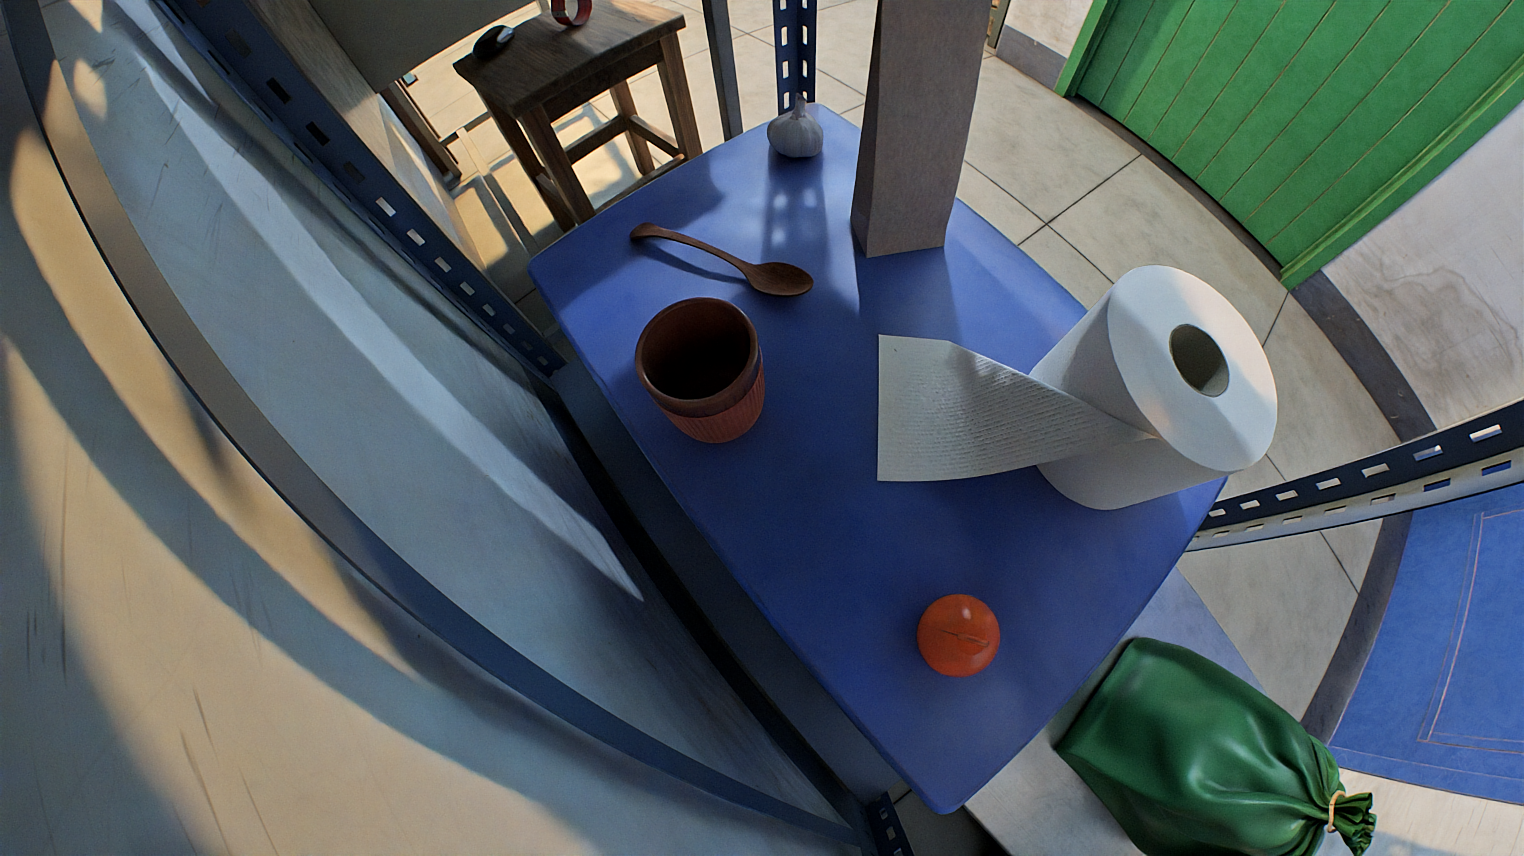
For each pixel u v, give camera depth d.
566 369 0.704
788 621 0.299
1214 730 0.335
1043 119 1.049
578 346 0.373
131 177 0.081
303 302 0.201
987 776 0.258
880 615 0.299
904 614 0.298
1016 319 0.370
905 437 0.338
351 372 0.224
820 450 0.337
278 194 0.211
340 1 0.394
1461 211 0.364
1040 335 0.365
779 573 0.310
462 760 0.135
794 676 0.553
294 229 0.219
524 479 0.408
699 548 0.610
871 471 0.331
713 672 0.518
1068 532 0.311
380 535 0.177
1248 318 0.831
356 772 0.092
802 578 0.308
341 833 0.073
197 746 0.051
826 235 0.403
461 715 0.152
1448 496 0.151
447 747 0.133
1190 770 0.323
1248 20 0.571
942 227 0.379
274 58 0.170
